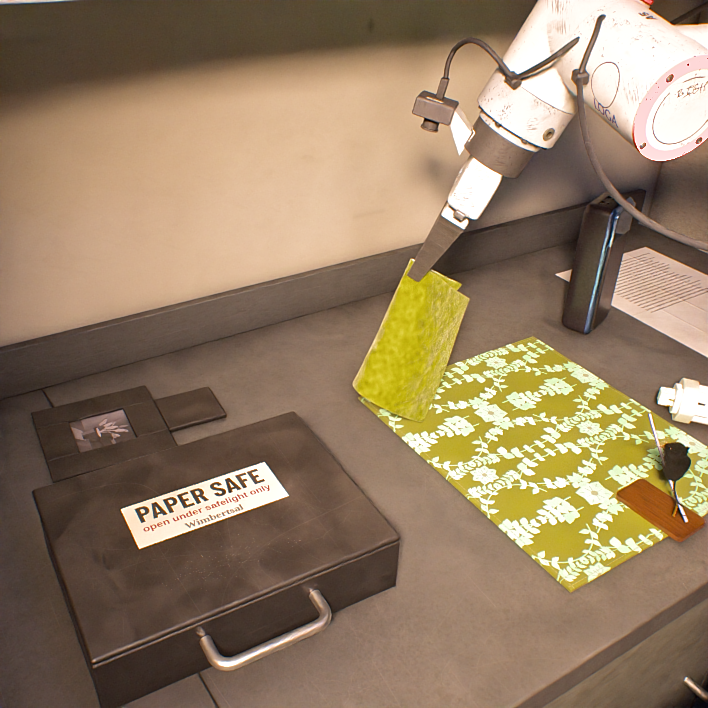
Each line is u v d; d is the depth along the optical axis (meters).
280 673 0.604
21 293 0.856
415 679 0.604
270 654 0.618
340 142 0.992
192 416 0.863
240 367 0.960
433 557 0.710
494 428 0.870
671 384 0.965
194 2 0.813
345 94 0.964
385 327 0.810
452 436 0.855
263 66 0.888
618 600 0.677
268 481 0.690
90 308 0.910
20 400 0.886
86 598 0.576
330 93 0.952
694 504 0.778
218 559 0.612
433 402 0.908
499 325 1.071
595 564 0.706
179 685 0.592
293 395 0.914
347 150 1.004
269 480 0.691
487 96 0.678
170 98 0.846
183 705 0.578
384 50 0.965
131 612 0.567
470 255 1.198
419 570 0.697
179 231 0.926
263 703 0.582
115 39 0.788
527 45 0.646
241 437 0.741
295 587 0.604
